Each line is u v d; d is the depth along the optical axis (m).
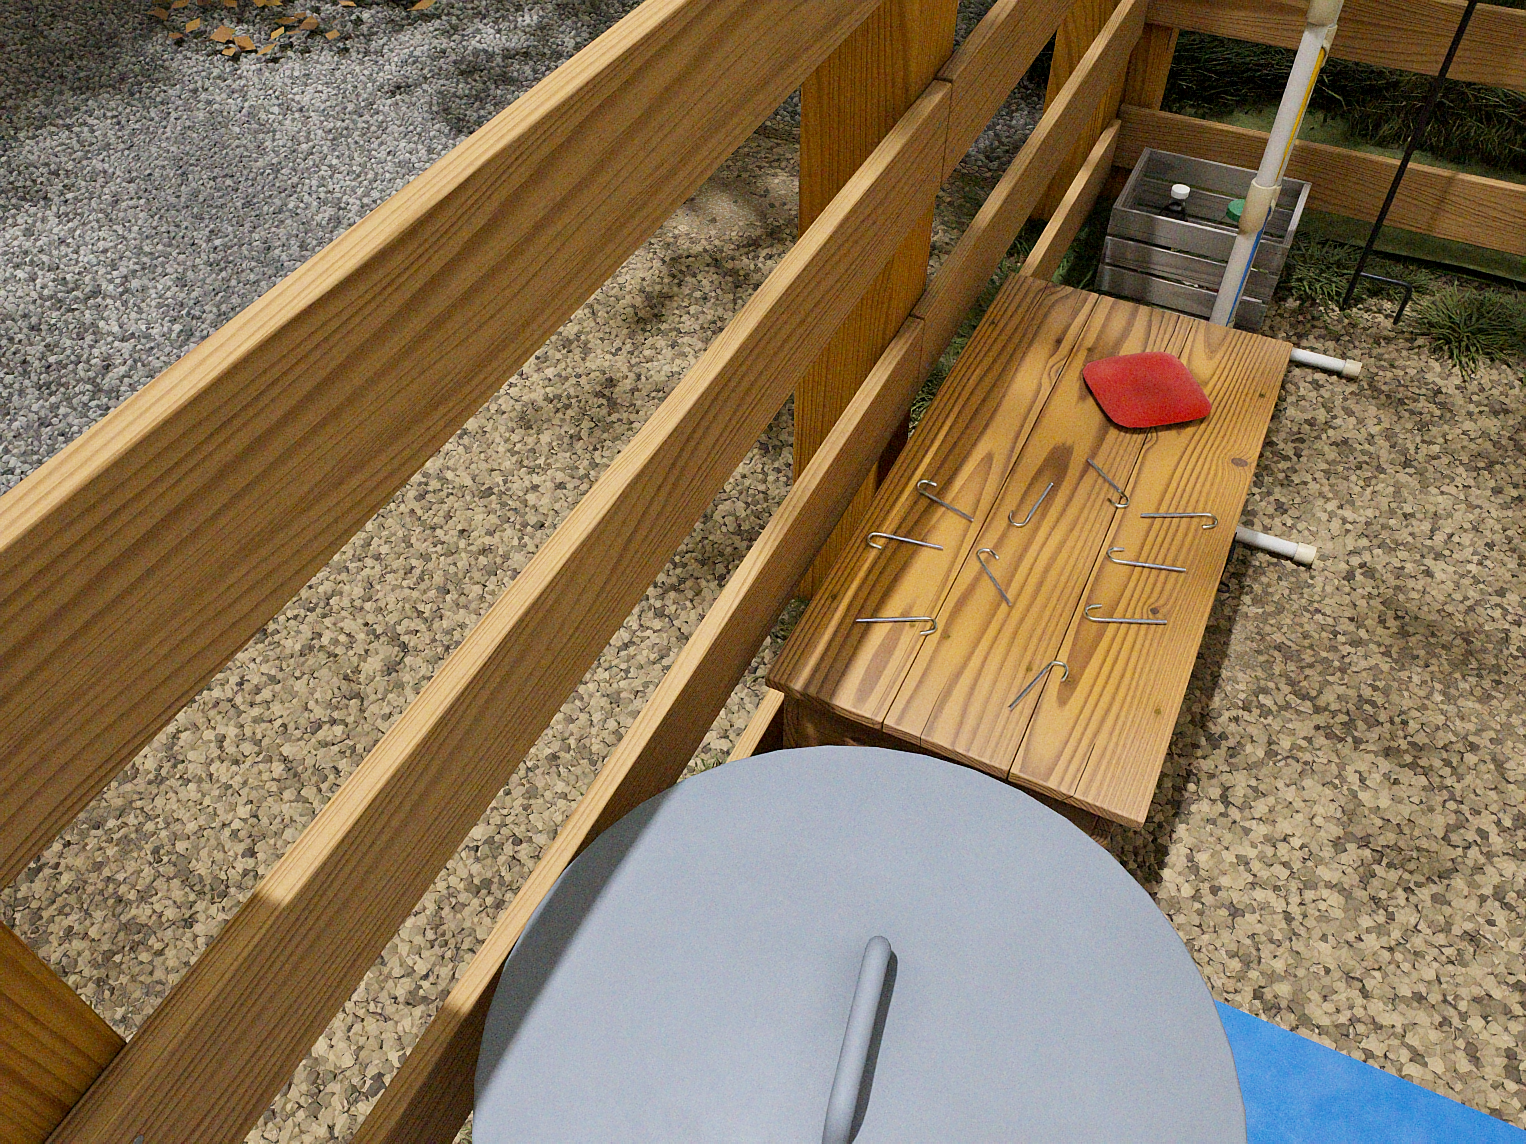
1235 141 2.676
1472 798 1.813
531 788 1.838
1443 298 2.627
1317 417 2.401
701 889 0.948
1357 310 2.646
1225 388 1.711
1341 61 3.235
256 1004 0.715
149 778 1.856
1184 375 1.686
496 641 0.842
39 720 0.501
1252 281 2.493
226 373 0.532
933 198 1.485
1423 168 2.547
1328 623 2.047
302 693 1.965
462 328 0.681
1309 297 2.630
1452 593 2.090
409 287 0.627
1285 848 1.758
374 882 0.794
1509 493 2.256
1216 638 2.024
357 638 2.044
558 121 0.700
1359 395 2.453
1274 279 2.469
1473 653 2.000
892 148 1.297
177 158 3.132
